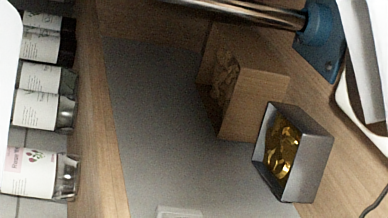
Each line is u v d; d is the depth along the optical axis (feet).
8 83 0.246
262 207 2.524
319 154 2.355
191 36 4.390
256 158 2.775
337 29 2.402
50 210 2.301
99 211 1.382
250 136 2.990
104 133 1.701
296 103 2.751
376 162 2.031
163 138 2.906
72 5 5.320
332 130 2.382
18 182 1.839
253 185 2.694
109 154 1.592
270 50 3.130
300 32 2.629
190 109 3.350
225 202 2.484
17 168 1.834
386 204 1.926
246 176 2.760
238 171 2.787
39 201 2.336
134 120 3.011
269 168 2.587
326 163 2.381
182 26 4.339
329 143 2.347
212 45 3.397
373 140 1.427
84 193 1.730
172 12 4.272
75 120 2.400
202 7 2.365
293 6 2.931
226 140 3.084
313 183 2.400
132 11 4.205
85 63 2.350
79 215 1.787
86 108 2.025
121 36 4.276
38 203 2.321
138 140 2.812
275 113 2.711
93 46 2.410
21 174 1.836
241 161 2.897
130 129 2.900
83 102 2.169
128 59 3.878
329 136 2.343
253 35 3.288
